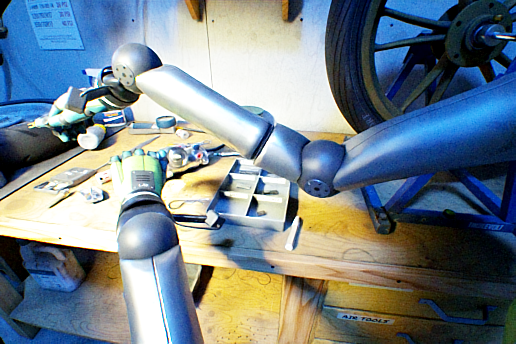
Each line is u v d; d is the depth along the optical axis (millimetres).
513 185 443
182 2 807
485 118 225
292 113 962
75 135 476
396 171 293
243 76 912
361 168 312
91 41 914
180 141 878
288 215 540
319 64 854
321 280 528
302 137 384
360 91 523
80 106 296
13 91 1077
